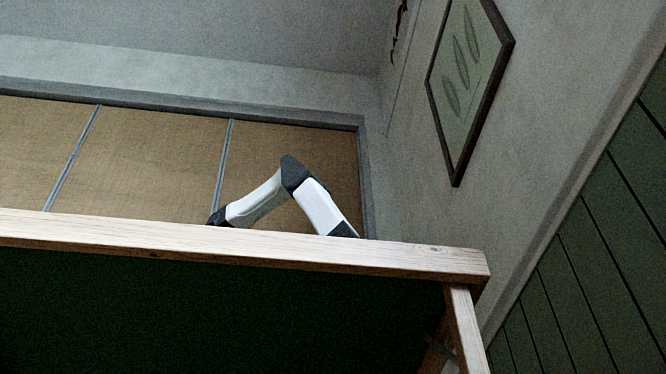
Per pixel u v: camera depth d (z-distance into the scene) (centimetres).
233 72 302.1
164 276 80.3
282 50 307.7
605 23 97.0
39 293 82.4
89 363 95.4
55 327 88.2
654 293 77.9
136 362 95.4
